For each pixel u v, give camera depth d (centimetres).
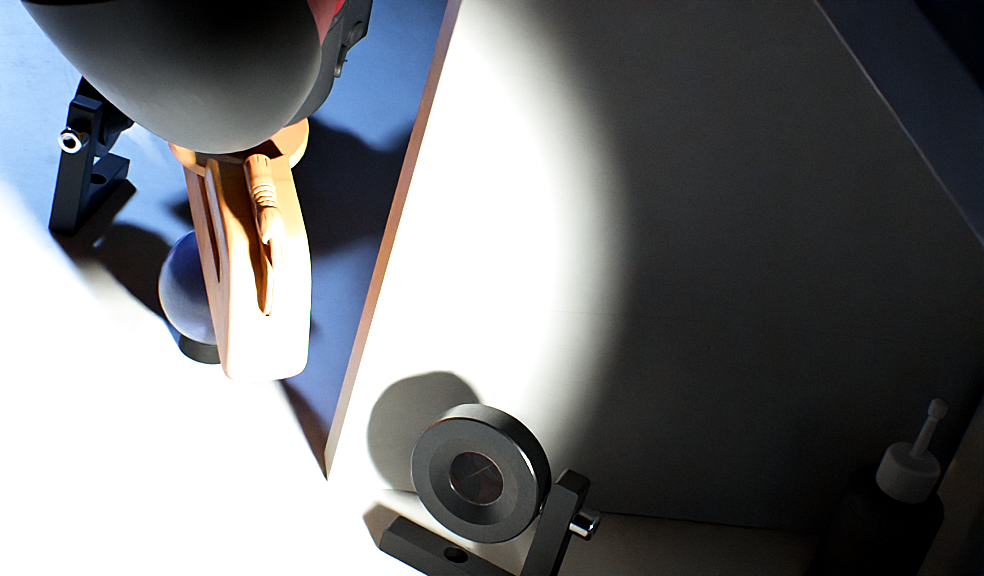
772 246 86.9
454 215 83.4
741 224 86.0
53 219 101.9
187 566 83.2
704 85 81.8
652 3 79.3
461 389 88.6
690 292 87.6
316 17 66.3
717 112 82.7
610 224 84.9
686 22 80.0
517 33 79.1
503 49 79.4
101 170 106.4
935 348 91.7
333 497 89.7
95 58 62.2
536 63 80.0
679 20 79.9
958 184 38.2
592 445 91.6
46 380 91.5
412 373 87.7
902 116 40.9
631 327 88.2
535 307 86.7
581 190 83.7
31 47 119.0
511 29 79.0
